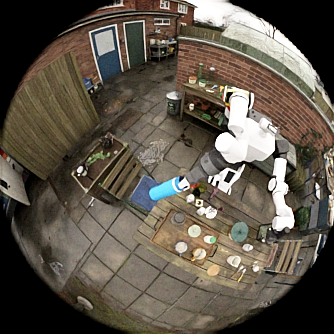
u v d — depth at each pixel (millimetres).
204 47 1362
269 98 1413
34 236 1143
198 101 2152
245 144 412
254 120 686
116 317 725
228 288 1083
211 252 799
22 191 934
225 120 698
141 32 2805
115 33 2152
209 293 1072
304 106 993
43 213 1427
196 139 2201
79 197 1661
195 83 1686
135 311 872
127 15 1736
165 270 1275
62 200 1604
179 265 755
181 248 809
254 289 980
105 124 2352
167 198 996
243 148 406
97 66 2669
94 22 1249
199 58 1586
